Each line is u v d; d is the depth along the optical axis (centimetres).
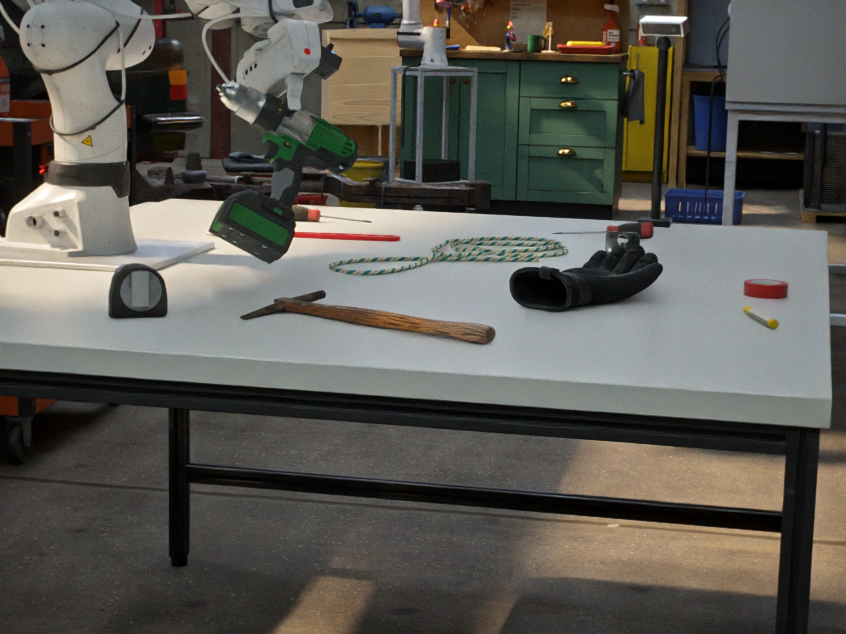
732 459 463.8
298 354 204.8
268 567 367.2
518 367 200.4
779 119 551.6
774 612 347.4
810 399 188.9
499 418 198.6
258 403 204.1
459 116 994.6
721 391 190.9
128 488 423.3
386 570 367.0
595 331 223.6
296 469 443.7
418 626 334.7
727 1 1182.4
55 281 252.2
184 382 205.4
